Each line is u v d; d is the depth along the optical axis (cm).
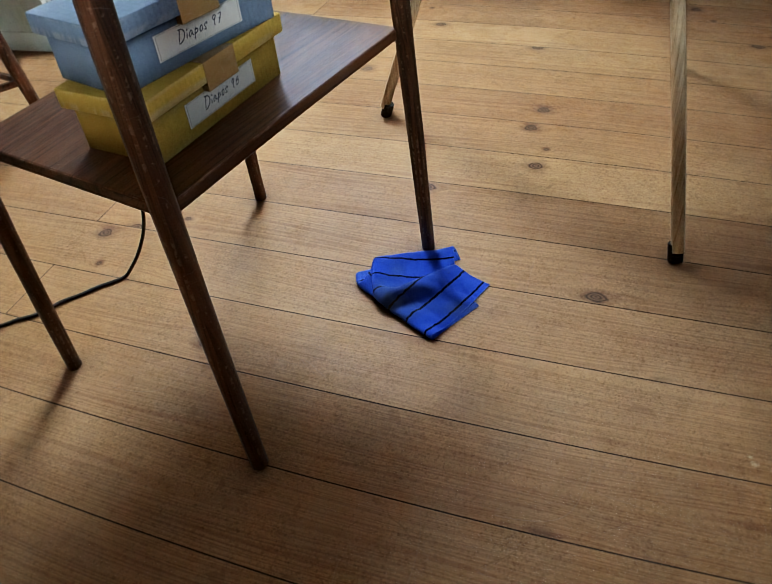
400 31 84.2
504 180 122.8
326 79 74.7
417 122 93.2
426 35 174.8
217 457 82.3
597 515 73.3
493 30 174.6
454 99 147.2
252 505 77.1
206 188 62.1
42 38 185.8
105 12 45.9
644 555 69.4
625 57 158.0
